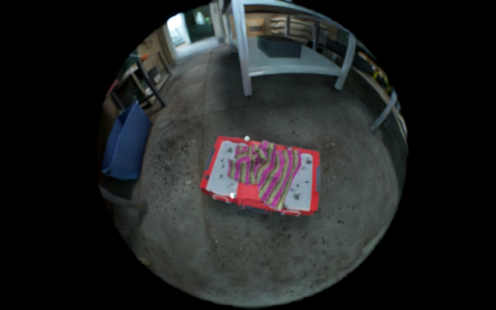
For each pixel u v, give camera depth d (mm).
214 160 466
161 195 527
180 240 417
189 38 2557
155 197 521
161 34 938
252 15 1204
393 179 417
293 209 378
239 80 950
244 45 470
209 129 705
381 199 393
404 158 440
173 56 1655
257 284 304
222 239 427
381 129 627
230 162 412
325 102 765
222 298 231
